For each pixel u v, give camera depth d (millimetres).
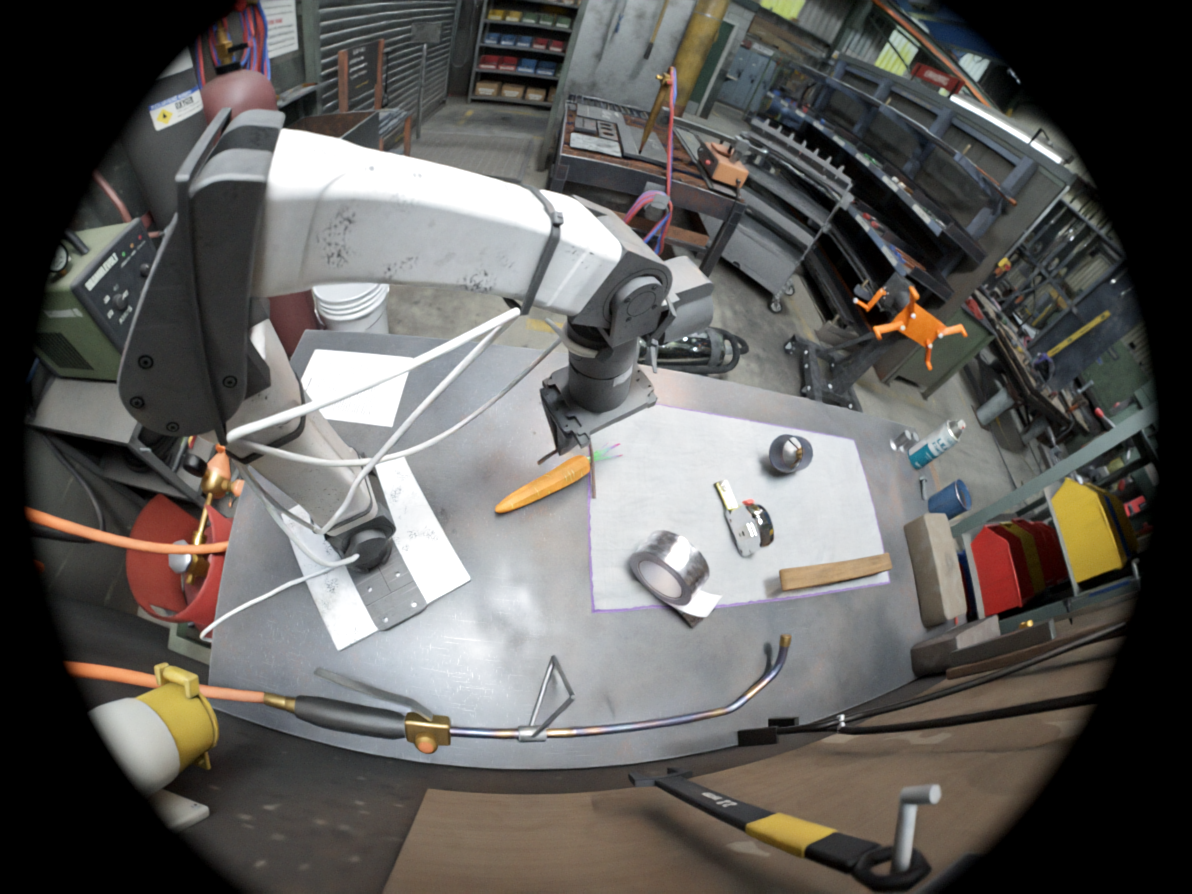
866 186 2457
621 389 368
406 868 103
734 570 558
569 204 212
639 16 1639
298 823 136
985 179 1190
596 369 330
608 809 209
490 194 161
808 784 194
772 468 667
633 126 1804
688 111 5570
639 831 168
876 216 2084
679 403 685
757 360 2194
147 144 377
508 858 130
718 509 601
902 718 275
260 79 569
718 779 253
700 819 176
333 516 275
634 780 205
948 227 1374
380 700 368
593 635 472
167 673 133
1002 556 657
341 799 195
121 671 174
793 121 3412
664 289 260
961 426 661
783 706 468
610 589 506
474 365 623
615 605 497
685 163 1576
